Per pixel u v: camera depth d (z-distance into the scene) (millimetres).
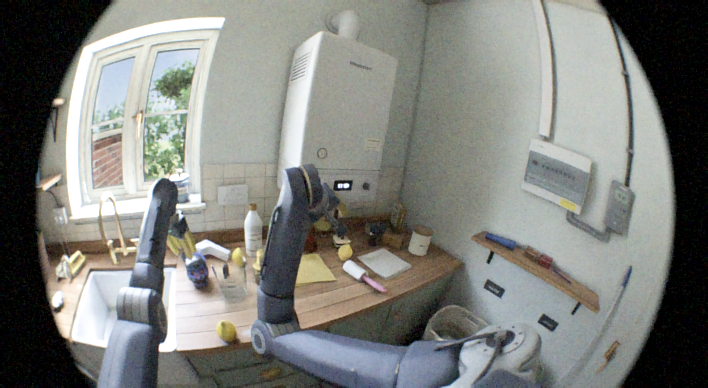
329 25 869
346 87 791
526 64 720
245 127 890
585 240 598
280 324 422
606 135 438
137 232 694
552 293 732
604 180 492
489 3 729
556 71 585
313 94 734
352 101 829
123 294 199
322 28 869
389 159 1435
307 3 758
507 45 769
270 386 723
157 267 318
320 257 1034
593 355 388
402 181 1567
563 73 554
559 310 679
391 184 1513
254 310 665
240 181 960
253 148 949
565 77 553
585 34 304
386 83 879
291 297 454
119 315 169
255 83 831
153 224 355
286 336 372
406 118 1390
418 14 1102
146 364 132
